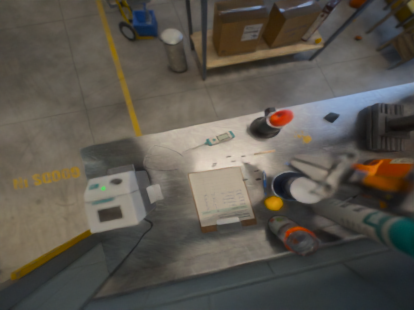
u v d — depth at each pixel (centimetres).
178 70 140.0
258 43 128.7
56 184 127.1
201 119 136.9
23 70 143.7
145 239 37.7
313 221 38.6
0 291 33.0
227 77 143.8
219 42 112.6
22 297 35.8
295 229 29.6
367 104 43.8
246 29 103.8
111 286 32.7
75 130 134.6
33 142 132.7
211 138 39.8
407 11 147.9
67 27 151.6
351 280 23.9
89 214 27.3
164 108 138.4
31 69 143.9
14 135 133.6
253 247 36.1
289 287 24.9
